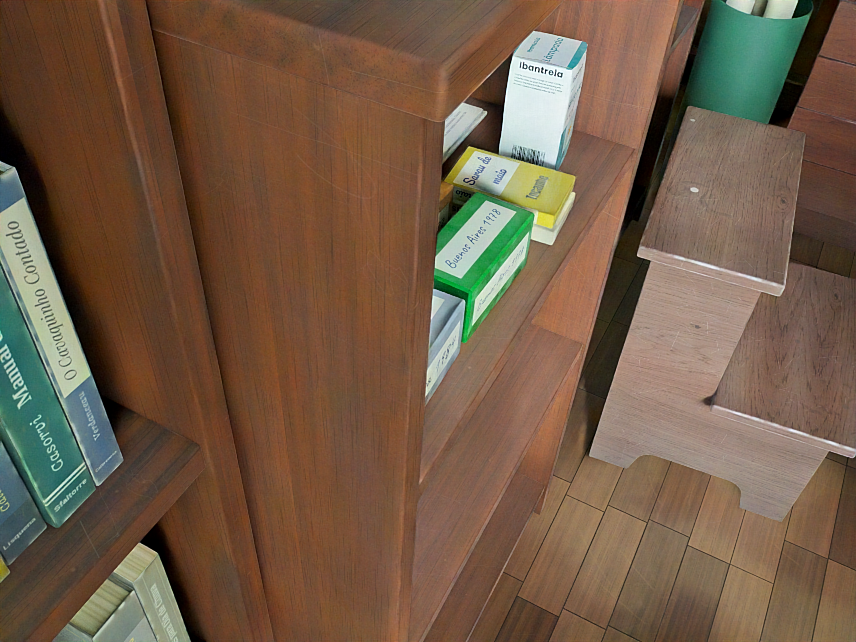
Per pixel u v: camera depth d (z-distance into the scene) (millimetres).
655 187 2046
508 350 657
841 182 1783
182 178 421
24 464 391
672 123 2212
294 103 351
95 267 405
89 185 362
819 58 1648
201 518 547
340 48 306
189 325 410
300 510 601
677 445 1355
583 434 1494
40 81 332
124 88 312
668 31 768
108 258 393
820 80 1673
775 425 1211
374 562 596
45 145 359
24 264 345
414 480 523
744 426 1270
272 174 386
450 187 699
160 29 345
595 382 1584
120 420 484
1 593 407
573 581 1290
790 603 1280
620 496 1404
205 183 415
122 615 523
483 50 315
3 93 349
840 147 1738
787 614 1267
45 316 367
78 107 330
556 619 1245
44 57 321
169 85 382
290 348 472
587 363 1618
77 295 433
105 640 515
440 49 300
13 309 349
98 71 310
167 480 457
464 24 315
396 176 349
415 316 404
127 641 541
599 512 1380
